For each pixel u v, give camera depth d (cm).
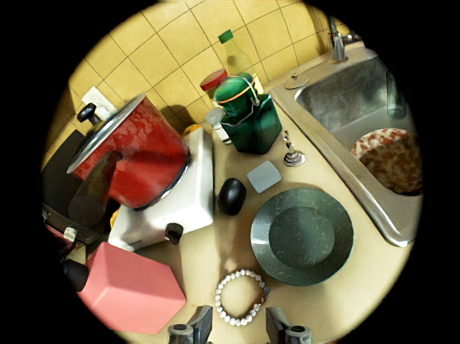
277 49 46.0
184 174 31.8
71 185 38.6
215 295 21.0
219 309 19.7
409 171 31.7
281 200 24.0
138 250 34.9
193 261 26.7
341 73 38.7
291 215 23.0
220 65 47.5
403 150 34.9
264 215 23.9
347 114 46.5
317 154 27.4
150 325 20.0
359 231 18.1
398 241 14.9
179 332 8.4
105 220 43.8
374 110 46.0
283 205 23.9
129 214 33.3
